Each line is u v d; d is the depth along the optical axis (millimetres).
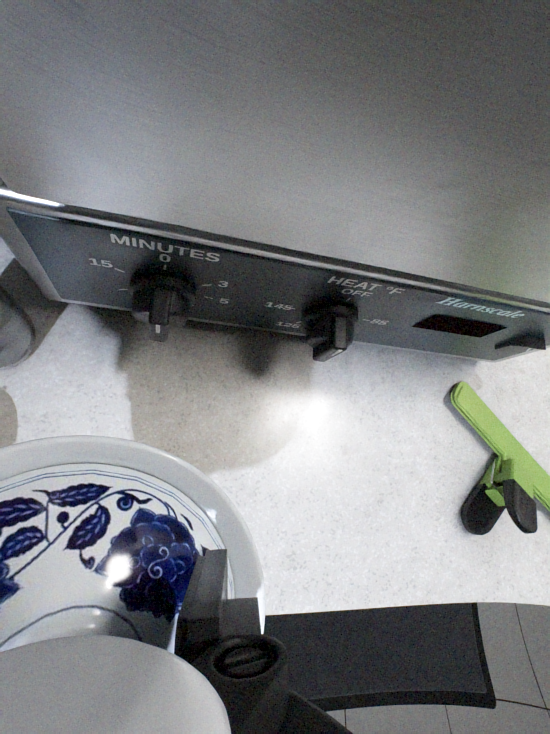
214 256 166
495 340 256
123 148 110
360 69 85
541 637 1304
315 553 257
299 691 1053
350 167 114
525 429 331
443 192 122
